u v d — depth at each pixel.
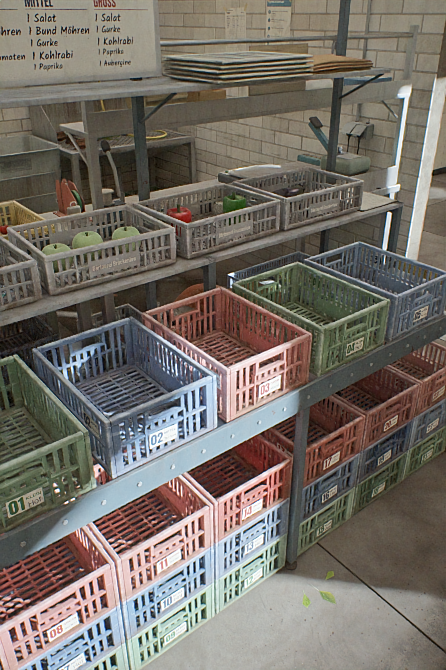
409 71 2.771
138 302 3.817
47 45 1.603
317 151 3.530
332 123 2.458
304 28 3.329
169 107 2.035
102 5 1.654
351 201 2.338
